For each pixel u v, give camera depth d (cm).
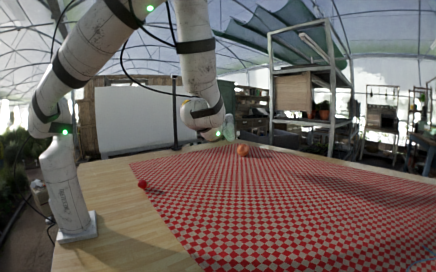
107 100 125.9
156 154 105.3
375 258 18.7
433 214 19.1
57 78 17.4
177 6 23.1
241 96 379.3
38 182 115.0
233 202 50.1
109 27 16.5
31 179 178.5
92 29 15.5
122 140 139.8
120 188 56.1
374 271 15.9
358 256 21.3
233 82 271.0
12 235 58.1
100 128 125.1
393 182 46.2
